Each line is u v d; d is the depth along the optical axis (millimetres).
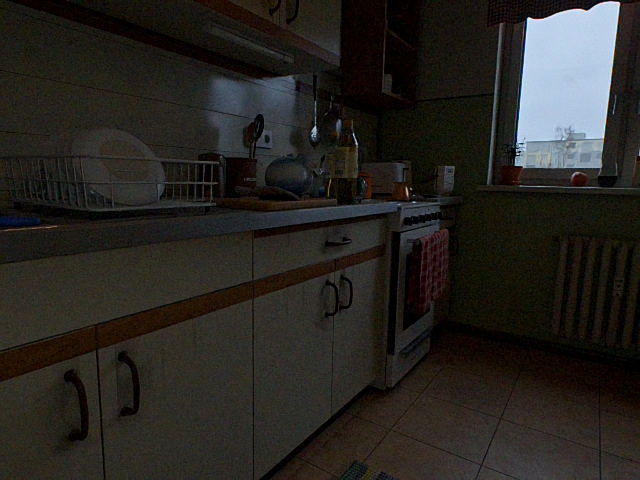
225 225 891
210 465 983
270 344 1129
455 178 2504
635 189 1941
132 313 773
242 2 1251
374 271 1636
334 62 1695
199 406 935
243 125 1717
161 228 759
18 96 1052
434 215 1950
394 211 1638
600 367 2125
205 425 957
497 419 1639
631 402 1788
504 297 2418
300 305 1230
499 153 2501
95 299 712
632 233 2043
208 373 948
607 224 2097
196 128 1521
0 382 606
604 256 1974
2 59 1016
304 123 2065
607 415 1684
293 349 1222
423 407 1716
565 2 1999
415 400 1770
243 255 1006
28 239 581
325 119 2123
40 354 647
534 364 2145
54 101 1121
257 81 1760
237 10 1236
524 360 2193
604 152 2187
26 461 646
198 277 896
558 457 1419
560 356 2251
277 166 1666
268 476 1281
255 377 1089
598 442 1506
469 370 2061
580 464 1386
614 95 2135
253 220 963
